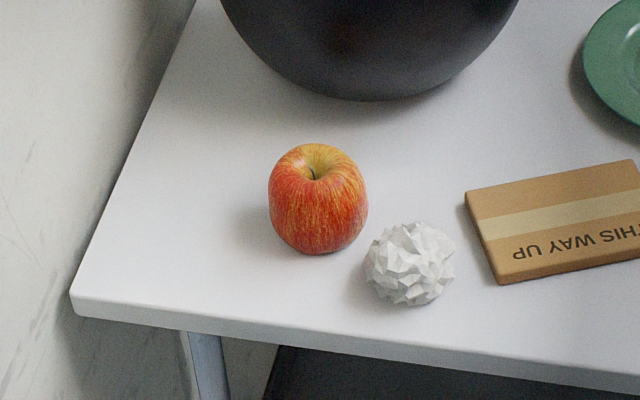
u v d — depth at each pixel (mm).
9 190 1095
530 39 1312
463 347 1101
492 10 1184
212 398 1327
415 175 1223
